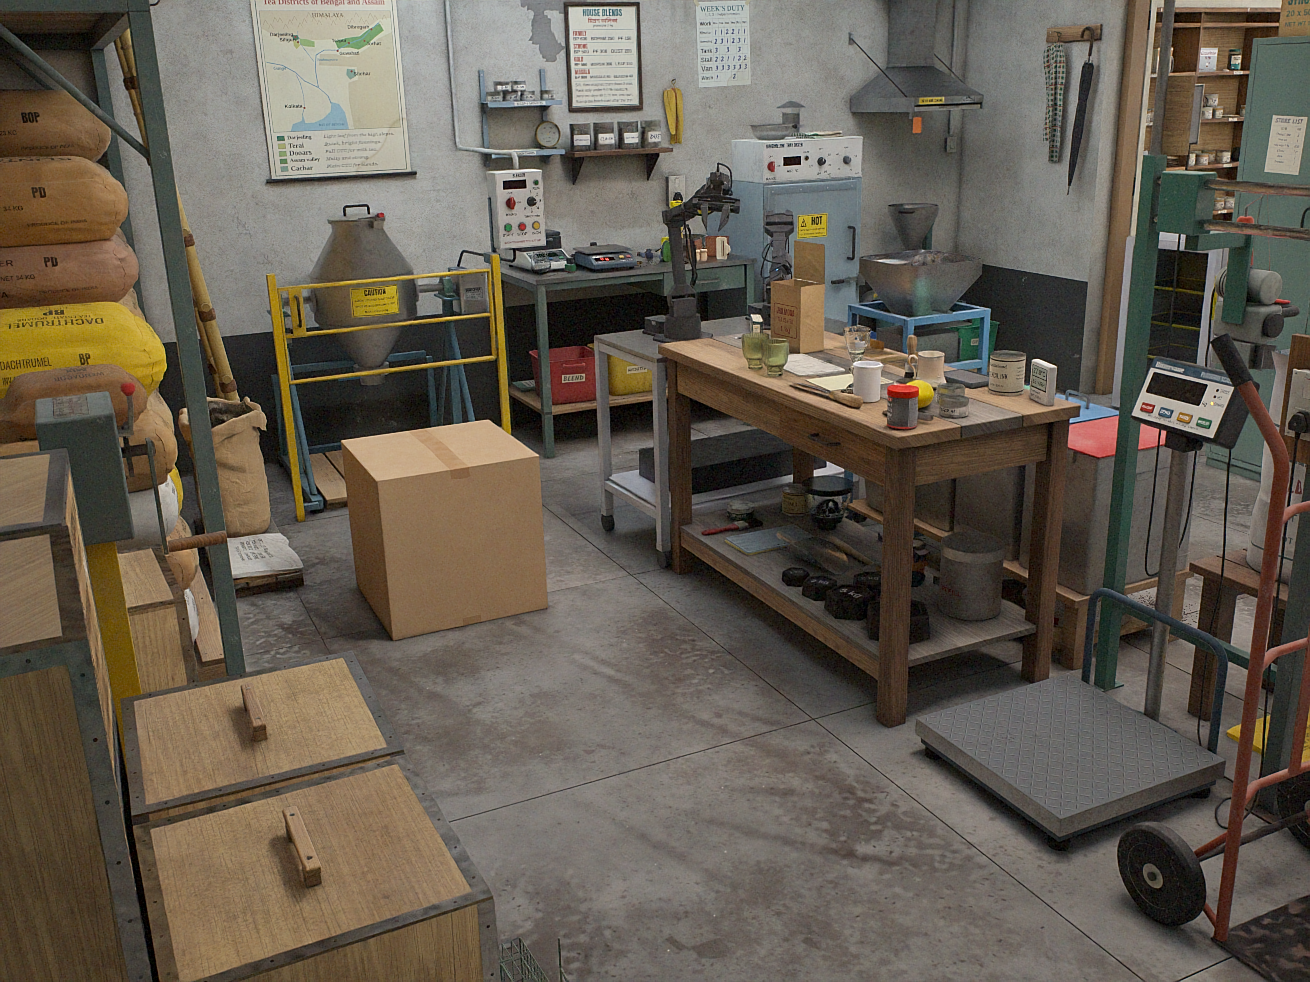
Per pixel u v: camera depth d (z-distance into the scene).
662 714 3.275
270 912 1.623
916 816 2.790
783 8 6.191
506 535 3.829
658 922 2.462
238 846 1.768
